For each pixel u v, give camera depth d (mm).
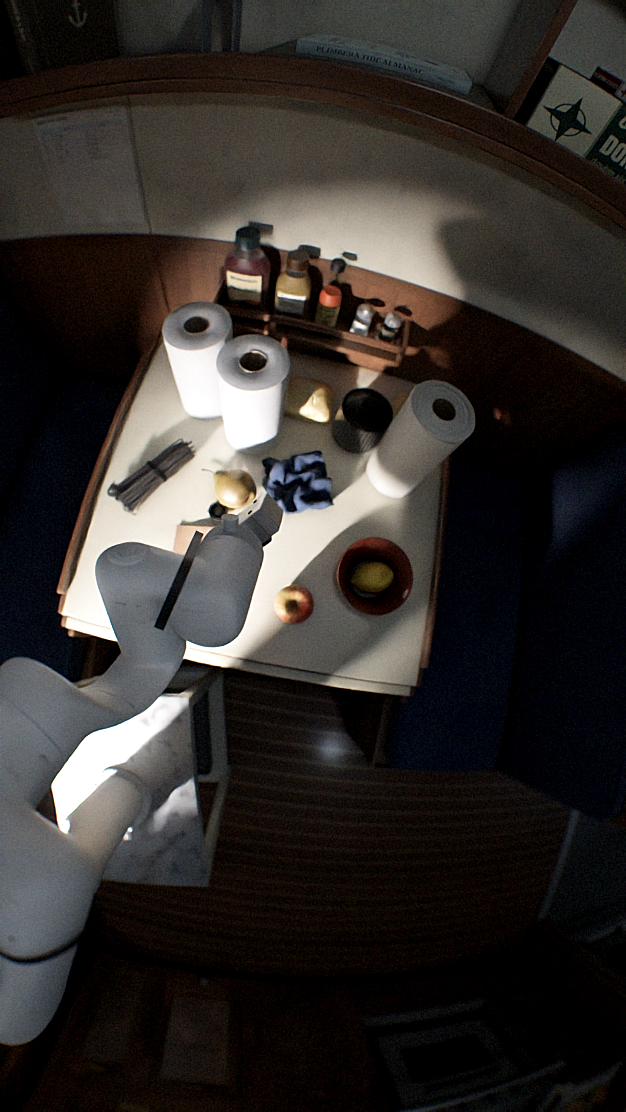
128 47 189
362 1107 409
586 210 361
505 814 1426
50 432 967
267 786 1309
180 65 161
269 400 606
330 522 785
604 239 395
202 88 190
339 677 751
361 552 752
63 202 439
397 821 1354
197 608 316
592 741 707
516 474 1226
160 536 721
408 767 953
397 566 753
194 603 314
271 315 657
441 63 195
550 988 894
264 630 720
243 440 730
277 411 663
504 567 1122
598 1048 469
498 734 1013
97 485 711
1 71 114
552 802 1470
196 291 695
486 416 963
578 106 164
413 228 493
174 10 150
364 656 742
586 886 1395
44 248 540
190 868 588
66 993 606
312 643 730
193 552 349
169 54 148
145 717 641
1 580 864
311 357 861
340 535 783
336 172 413
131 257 597
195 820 614
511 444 1061
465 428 576
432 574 793
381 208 467
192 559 337
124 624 324
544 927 1265
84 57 158
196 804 622
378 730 1019
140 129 327
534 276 518
